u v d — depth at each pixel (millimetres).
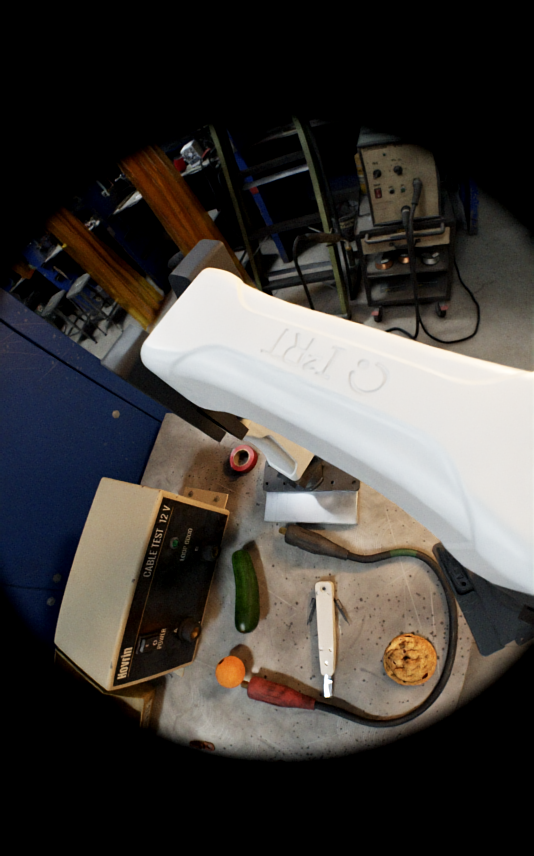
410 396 84
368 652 426
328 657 429
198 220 2029
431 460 77
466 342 1474
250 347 110
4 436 504
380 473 88
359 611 456
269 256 2494
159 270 2814
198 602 530
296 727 412
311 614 475
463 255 1701
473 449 73
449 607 401
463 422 76
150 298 3080
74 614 413
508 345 1374
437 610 413
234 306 122
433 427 78
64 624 414
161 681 527
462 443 74
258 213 2898
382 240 1192
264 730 425
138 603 402
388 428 84
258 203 1898
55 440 606
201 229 1924
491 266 1589
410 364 87
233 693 471
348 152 2143
